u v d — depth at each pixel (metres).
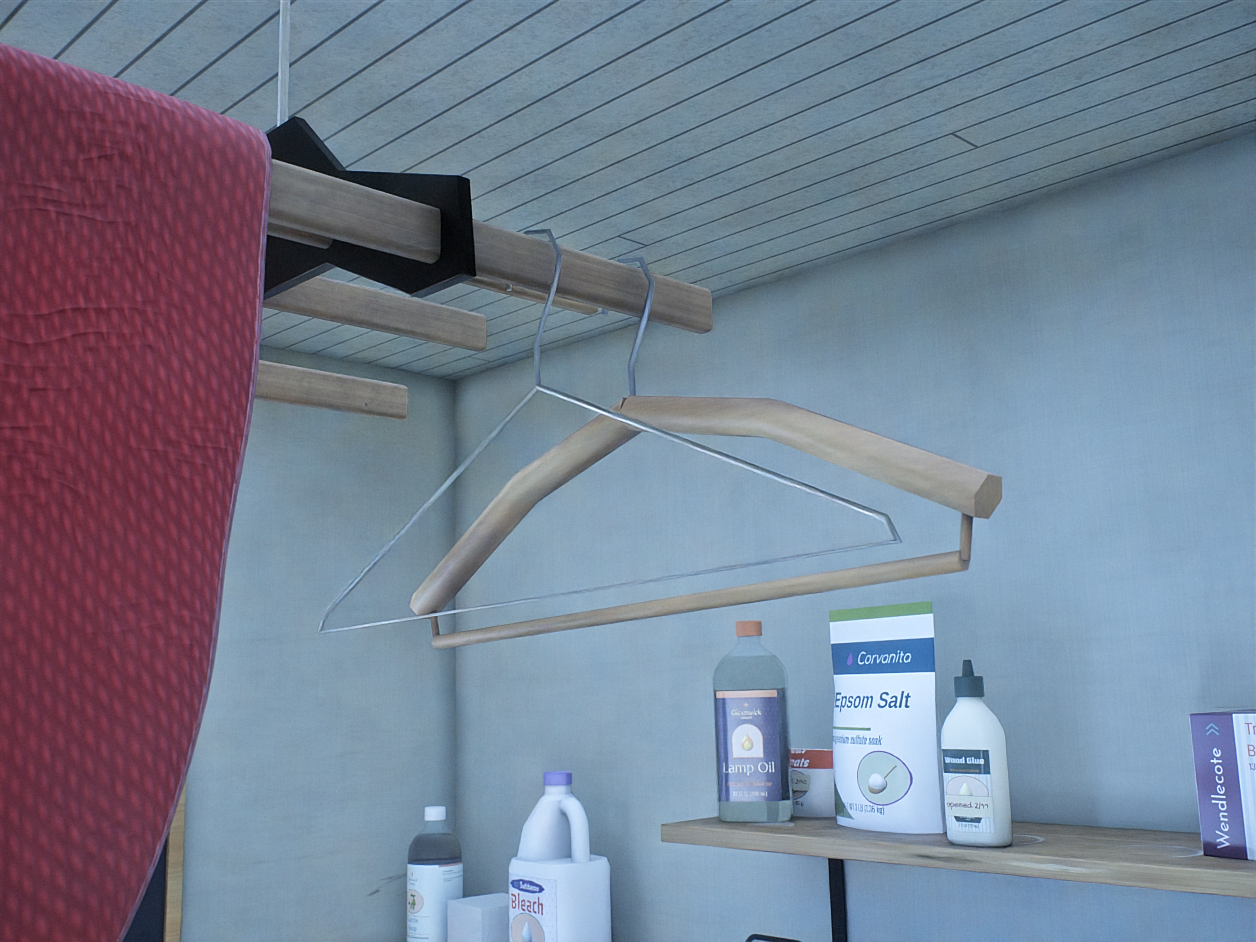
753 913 1.629
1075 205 1.409
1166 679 1.284
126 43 1.042
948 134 1.263
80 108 0.474
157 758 0.462
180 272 0.499
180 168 0.502
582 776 1.882
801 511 1.640
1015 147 1.299
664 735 1.772
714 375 1.775
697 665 1.742
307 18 1.012
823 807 1.478
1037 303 1.430
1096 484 1.359
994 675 1.421
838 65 1.114
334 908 1.908
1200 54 1.112
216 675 1.827
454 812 2.087
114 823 0.446
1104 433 1.358
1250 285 1.265
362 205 0.586
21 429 0.445
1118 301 1.362
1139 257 1.350
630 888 1.789
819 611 1.603
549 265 0.667
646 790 1.786
